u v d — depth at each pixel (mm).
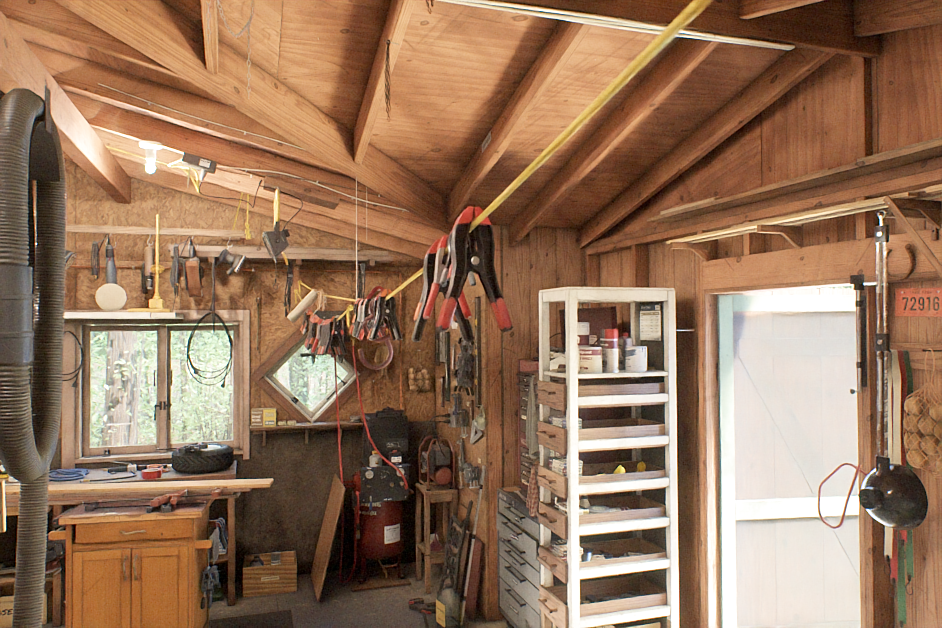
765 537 3446
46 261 1806
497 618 4415
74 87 3032
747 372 3453
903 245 2399
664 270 3924
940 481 2400
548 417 3605
